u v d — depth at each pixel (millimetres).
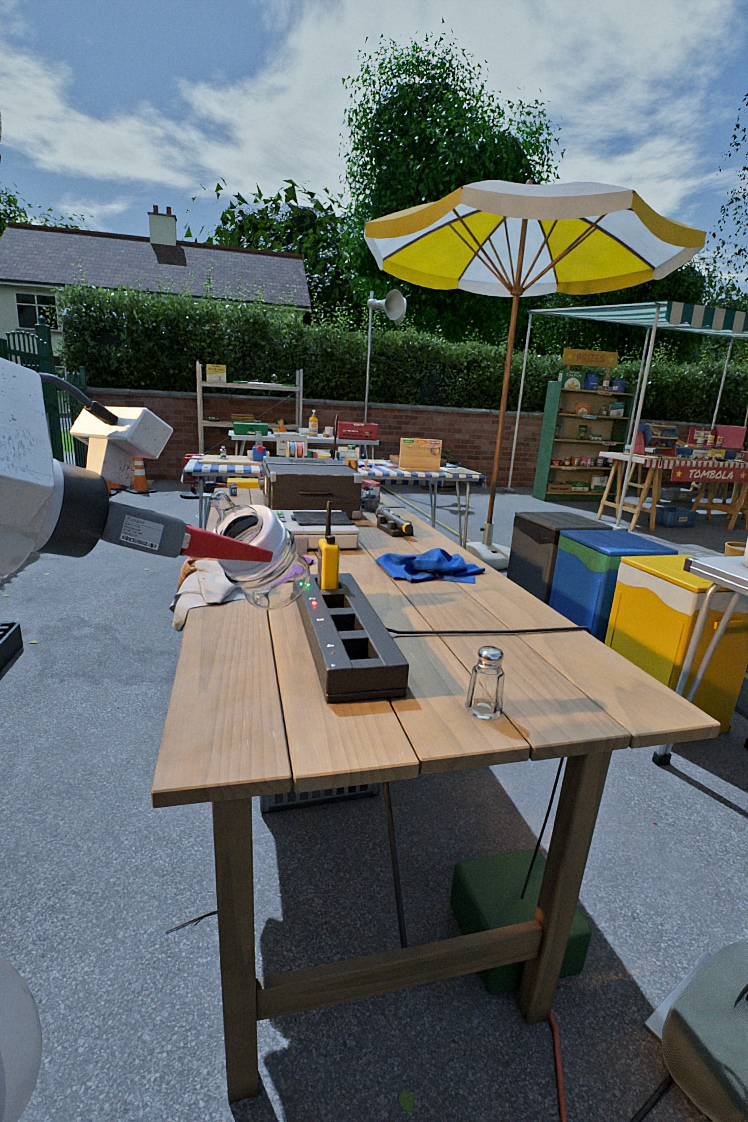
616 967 1098
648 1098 878
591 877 1316
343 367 7544
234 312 7030
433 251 3888
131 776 1572
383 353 7757
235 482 2235
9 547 297
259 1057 910
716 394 8817
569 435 7002
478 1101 866
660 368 8635
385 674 685
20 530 295
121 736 1751
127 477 372
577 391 6686
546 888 912
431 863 1334
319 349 7493
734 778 1714
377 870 1305
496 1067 915
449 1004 1013
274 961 1074
